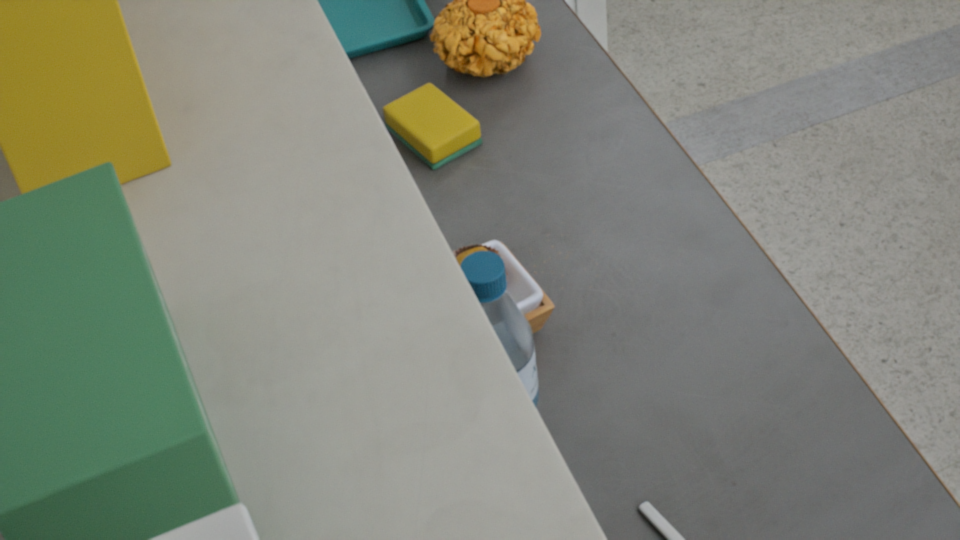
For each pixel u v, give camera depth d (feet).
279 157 1.773
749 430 3.422
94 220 1.348
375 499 1.355
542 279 3.900
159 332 1.222
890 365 7.184
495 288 2.983
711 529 3.216
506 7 4.542
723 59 9.334
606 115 4.418
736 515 3.237
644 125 4.360
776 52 9.333
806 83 9.038
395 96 4.615
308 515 1.348
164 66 1.960
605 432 3.471
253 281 1.606
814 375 3.529
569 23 4.824
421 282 1.575
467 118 4.327
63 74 1.617
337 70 1.903
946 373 7.096
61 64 1.607
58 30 1.575
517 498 1.337
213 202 1.721
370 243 1.633
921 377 7.097
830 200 8.182
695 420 3.466
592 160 4.260
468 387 1.451
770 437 3.398
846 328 7.414
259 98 1.874
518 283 3.716
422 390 1.454
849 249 7.859
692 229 3.984
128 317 1.240
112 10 1.591
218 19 2.036
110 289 1.270
